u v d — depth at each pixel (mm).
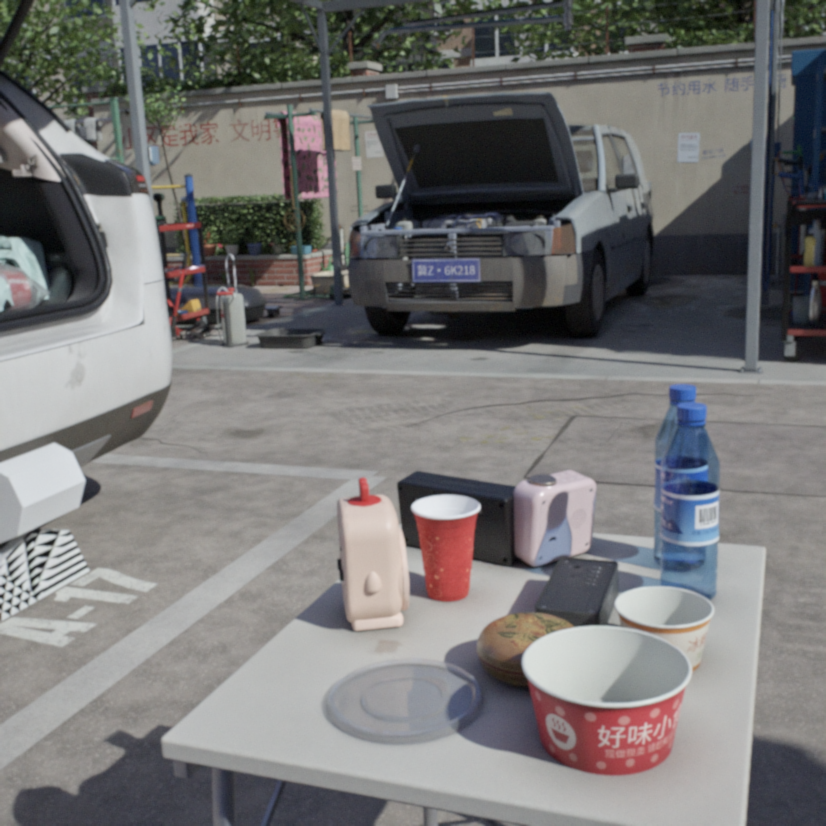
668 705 794
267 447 4112
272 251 11368
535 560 1226
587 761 804
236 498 3441
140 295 3062
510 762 828
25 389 2518
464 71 10671
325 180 10454
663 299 8453
